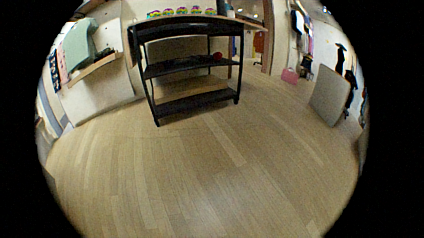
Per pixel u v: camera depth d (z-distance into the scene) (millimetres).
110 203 385
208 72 1531
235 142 798
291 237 162
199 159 707
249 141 794
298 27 1096
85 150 692
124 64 999
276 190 469
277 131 845
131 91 1255
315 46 1717
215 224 377
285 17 1190
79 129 973
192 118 1036
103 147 758
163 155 734
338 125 748
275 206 390
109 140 832
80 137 839
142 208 425
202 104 984
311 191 355
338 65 594
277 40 1630
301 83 2068
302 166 537
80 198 276
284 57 2027
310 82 2415
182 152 754
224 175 608
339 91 499
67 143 708
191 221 395
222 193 520
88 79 800
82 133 902
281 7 968
